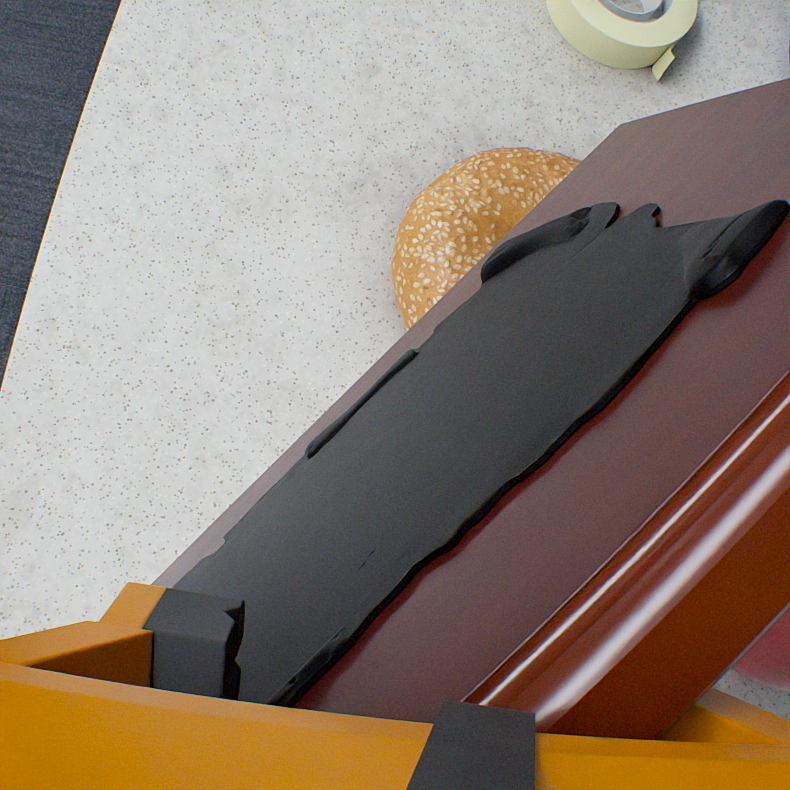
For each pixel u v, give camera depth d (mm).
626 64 388
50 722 73
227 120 361
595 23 372
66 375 337
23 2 1294
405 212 366
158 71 360
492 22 386
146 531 333
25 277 1234
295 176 362
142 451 337
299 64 370
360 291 359
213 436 342
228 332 349
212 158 358
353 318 357
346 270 359
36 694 77
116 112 355
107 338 341
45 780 66
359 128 369
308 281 356
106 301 343
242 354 348
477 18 385
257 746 75
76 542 328
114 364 340
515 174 346
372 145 369
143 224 350
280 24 371
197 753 73
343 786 71
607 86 390
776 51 408
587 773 76
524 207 347
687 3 381
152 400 340
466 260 338
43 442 332
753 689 358
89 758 69
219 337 348
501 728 79
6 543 324
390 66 375
